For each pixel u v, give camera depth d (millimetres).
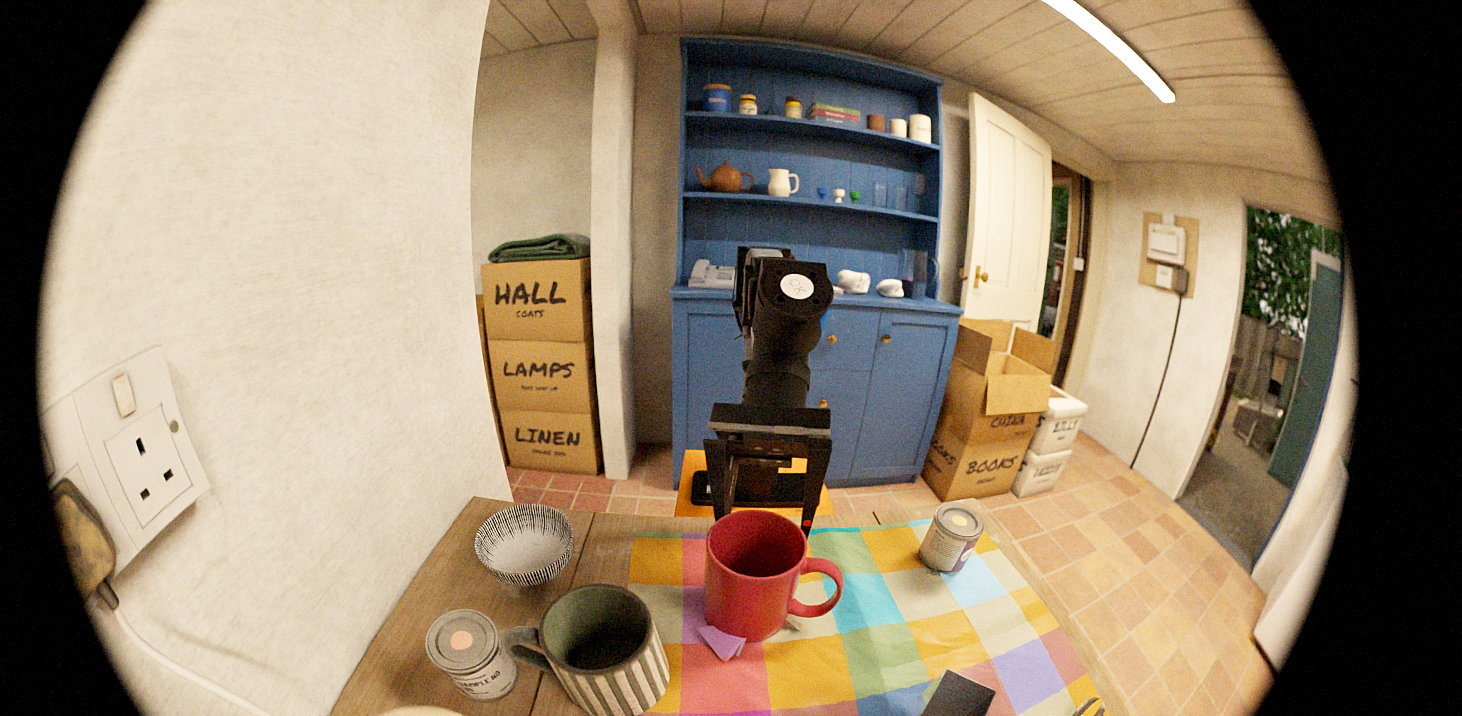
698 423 1517
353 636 192
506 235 1675
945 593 298
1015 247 1487
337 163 199
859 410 1486
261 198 130
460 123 368
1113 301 1642
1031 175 1391
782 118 1326
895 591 314
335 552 205
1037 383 1250
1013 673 183
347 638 183
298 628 134
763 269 303
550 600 308
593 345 1646
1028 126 1385
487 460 511
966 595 288
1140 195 1209
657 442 2032
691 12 1158
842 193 1466
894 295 1431
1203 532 621
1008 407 1248
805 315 278
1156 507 990
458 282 429
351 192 226
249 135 100
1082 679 139
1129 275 1459
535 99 1453
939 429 1571
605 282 1410
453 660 182
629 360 1742
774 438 292
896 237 1642
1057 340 2277
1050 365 1260
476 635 208
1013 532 1204
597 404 1732
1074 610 726
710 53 1289
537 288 1430
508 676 207
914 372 1439
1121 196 1392
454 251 412
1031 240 1520
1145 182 1129
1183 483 920
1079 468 1533
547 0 962
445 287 402
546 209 1639
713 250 1686
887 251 1666
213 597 66
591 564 360
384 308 296
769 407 312
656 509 1518
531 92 1439
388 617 237
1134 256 1385
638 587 335
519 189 1603
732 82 1424
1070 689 137
